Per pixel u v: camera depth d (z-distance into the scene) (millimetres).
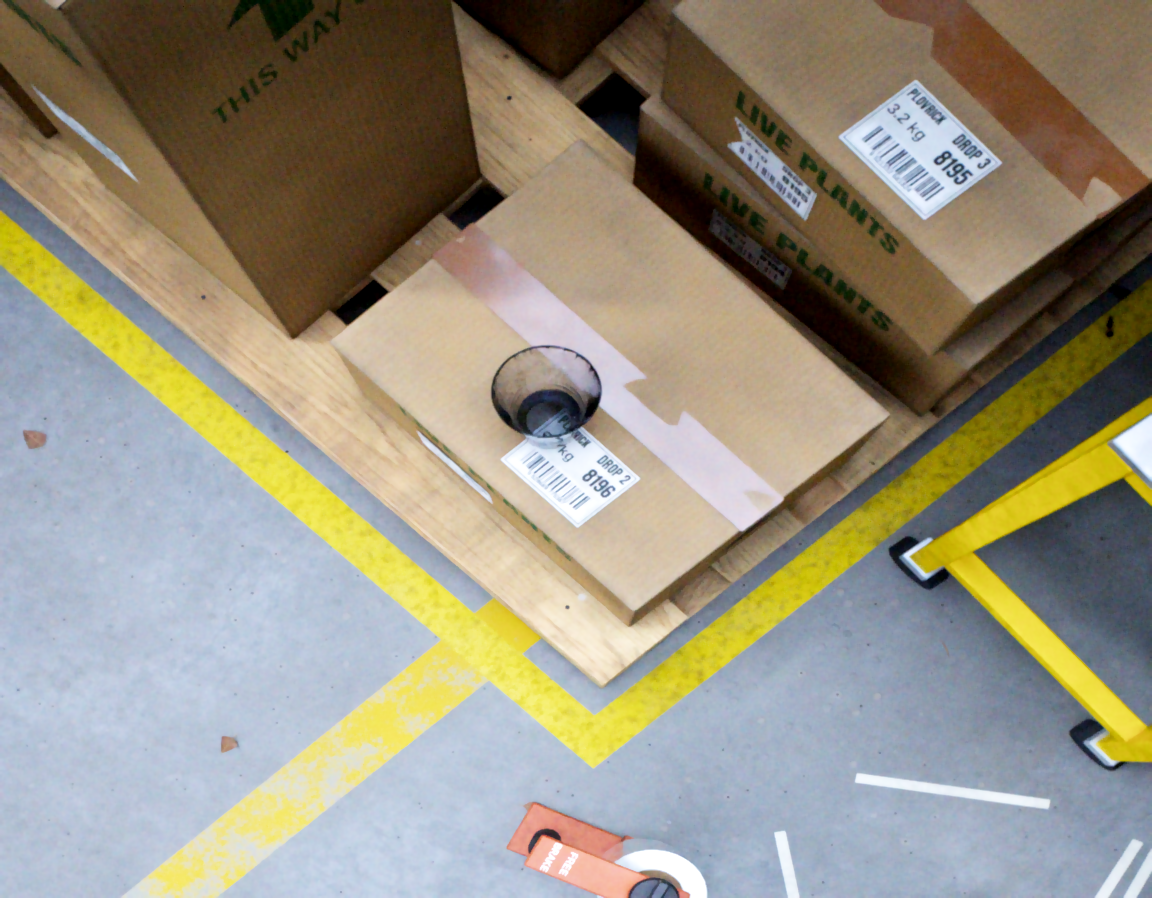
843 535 2022
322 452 2048
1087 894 2049
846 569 2026
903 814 2052
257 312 1895
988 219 1422
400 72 1476
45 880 2121
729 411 1643
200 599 2075
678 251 1631
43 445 2067
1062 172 1414
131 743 2098
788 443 1644
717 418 1645
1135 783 2033
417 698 2071
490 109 1858
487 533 1905
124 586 2078
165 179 1421
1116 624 2015
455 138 1706
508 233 1639
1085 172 1413
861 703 2042
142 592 2078
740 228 1728
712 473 1650
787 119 1423
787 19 1415
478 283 1644
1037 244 1422
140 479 2064
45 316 2051
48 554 2080
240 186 1445
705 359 1639
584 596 1906
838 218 1516
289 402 1903
